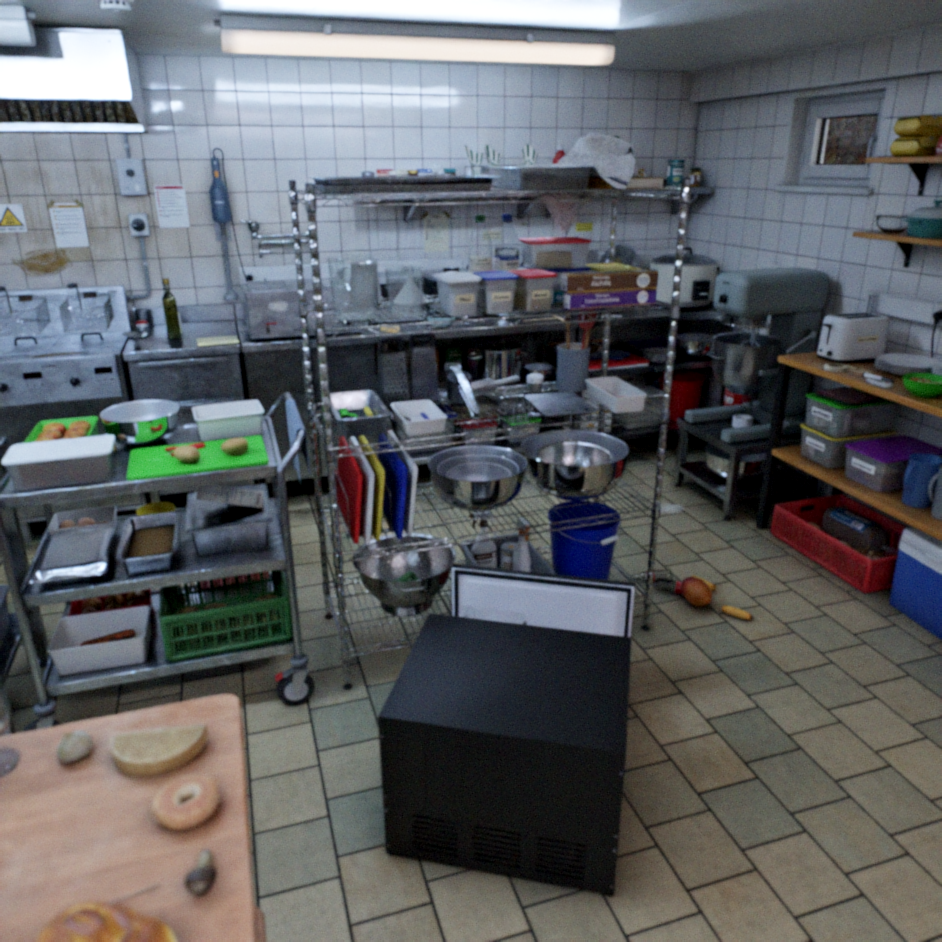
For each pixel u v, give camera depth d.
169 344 3.667
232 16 2.754
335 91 4.025
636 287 2.505
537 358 4.825
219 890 0.948
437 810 1.923
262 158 4.031
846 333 3.309
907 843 2.044
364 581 2.733
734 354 3.740
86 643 2.481
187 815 1.025
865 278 3.604
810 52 3.661
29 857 0.995
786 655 2.826
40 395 3.453
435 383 2.759
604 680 1.976
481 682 1.972
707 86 4.431
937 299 3.254
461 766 1.853
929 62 3.074
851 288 3.691
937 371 3.010
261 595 2.772
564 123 4.444
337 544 2.454
